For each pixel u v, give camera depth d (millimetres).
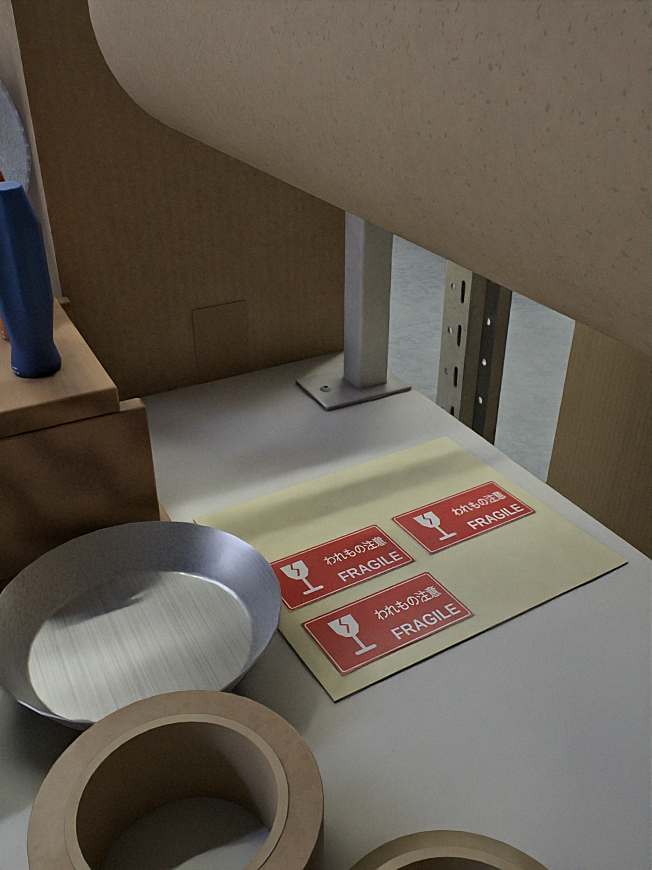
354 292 676
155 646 430
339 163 256
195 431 657
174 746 351
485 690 423
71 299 641
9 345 506
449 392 930
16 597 436
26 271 434
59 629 441
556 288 196
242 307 717
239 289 710
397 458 618
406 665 436
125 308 667
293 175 313
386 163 226
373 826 357
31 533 472
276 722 344
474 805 365
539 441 2111
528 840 351
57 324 535
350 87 224
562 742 395
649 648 449
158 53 359
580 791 371
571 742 395
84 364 482
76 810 308
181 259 672
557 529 540
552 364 2514
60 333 522
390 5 198
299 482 592
